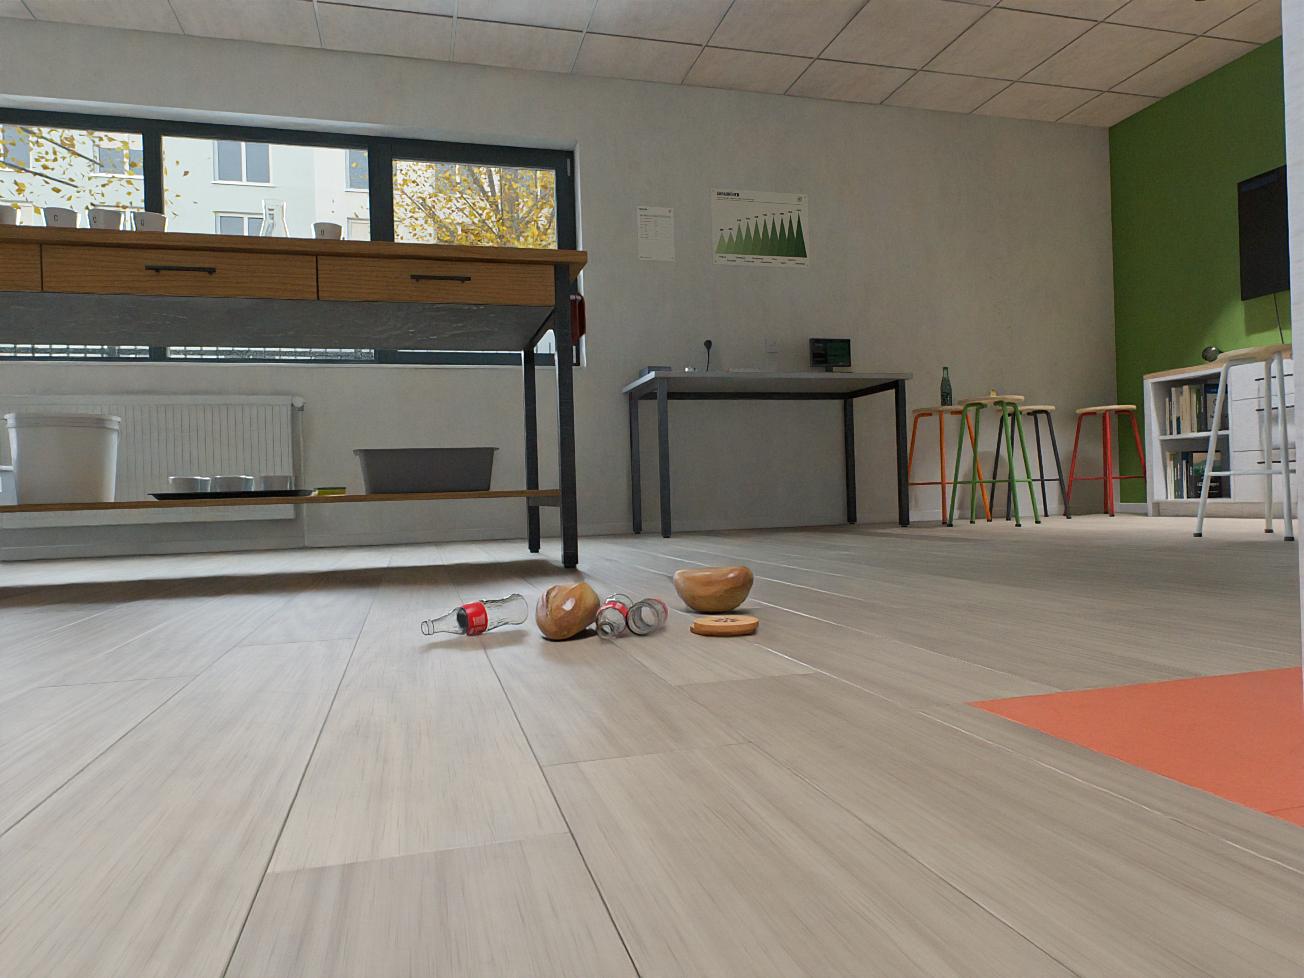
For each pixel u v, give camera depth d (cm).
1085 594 162.3
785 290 494.4
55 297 227.4
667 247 475.1
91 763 73.5
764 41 434.3
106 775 70.1
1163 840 51.2
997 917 42.9
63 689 104.4
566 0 393.0
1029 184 538.8
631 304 470.1
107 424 251.9
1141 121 530.4
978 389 527.8
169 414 400.6
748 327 488.2
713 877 48.2
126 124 418.6
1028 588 174.0
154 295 229.0
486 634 136.6
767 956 39.8
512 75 454.0
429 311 258.2
